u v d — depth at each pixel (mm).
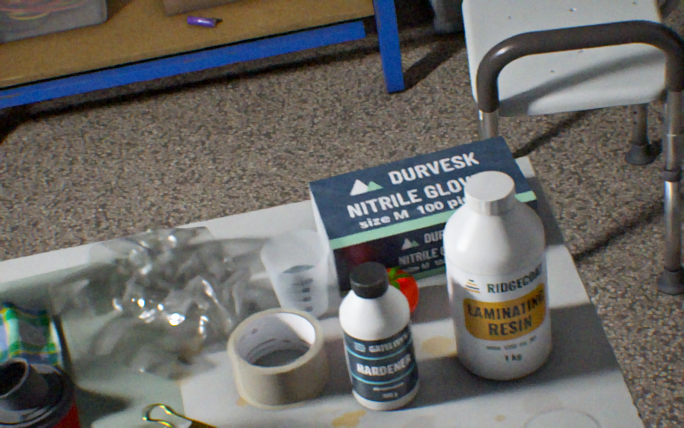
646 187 3075
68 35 3437
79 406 1528
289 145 3347
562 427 1424
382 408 1464
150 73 3325
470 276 1407
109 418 1510
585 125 3265
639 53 2659
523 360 1464
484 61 2479
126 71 3321
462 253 1401
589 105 2592
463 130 3308
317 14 3370
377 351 1420
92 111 3555
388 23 3338
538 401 1453
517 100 2594
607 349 1496
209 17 3420
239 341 1510
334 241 1575
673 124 2597
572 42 2438
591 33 2434
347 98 3461
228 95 3534
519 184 1610
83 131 3494
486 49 2731
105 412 1517
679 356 2695
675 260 2792
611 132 3233
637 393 2639
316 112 3433
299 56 3626
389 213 1600
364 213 1605
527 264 1401
